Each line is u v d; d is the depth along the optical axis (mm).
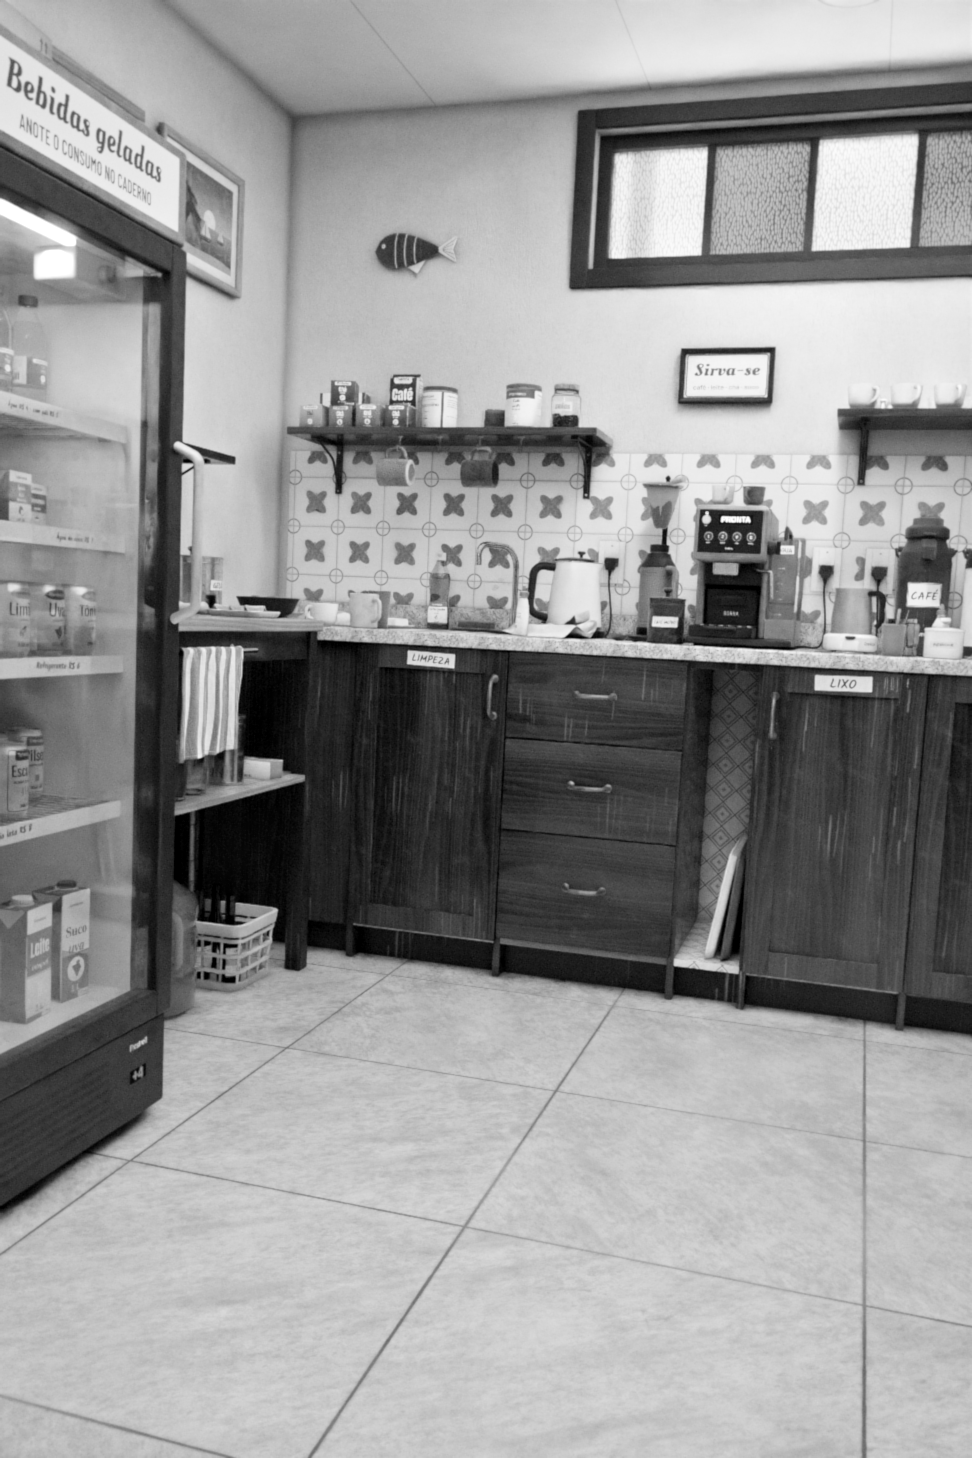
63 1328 1621
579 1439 1450
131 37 2960
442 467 3712
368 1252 1848
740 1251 1902
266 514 3798
